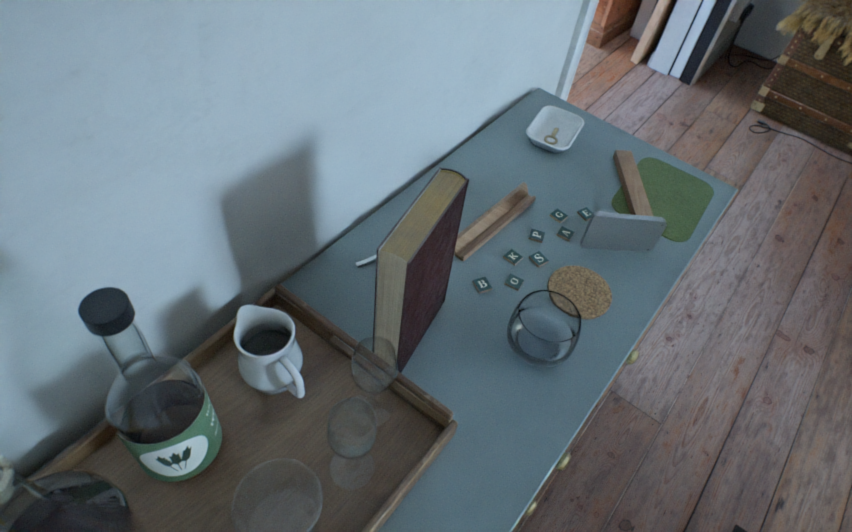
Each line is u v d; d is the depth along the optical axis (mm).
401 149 899
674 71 2813
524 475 676
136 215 557
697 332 1859
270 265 783
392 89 790
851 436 1683
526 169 1023
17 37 394
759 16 2979
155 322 660
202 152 580
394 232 586
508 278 854
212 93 551
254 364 635
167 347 701
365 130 791
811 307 1983
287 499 623
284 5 563
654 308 857
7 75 402
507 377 755
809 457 1625
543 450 698
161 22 472
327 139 734
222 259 695
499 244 902
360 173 841
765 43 3033
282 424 675
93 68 447
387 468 656
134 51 466
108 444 638
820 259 2139
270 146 656
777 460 1608
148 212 566
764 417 1690
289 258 811
